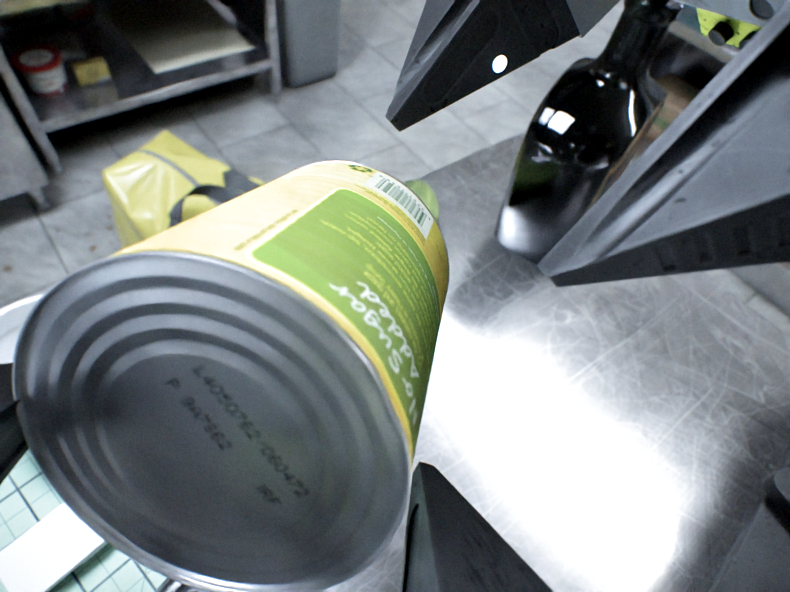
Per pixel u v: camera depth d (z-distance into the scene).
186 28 1.917
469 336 0.390
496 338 0.392
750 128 0.083
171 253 0.078
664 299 0.432
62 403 0.096
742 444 0.362
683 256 0.092
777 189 0.078
